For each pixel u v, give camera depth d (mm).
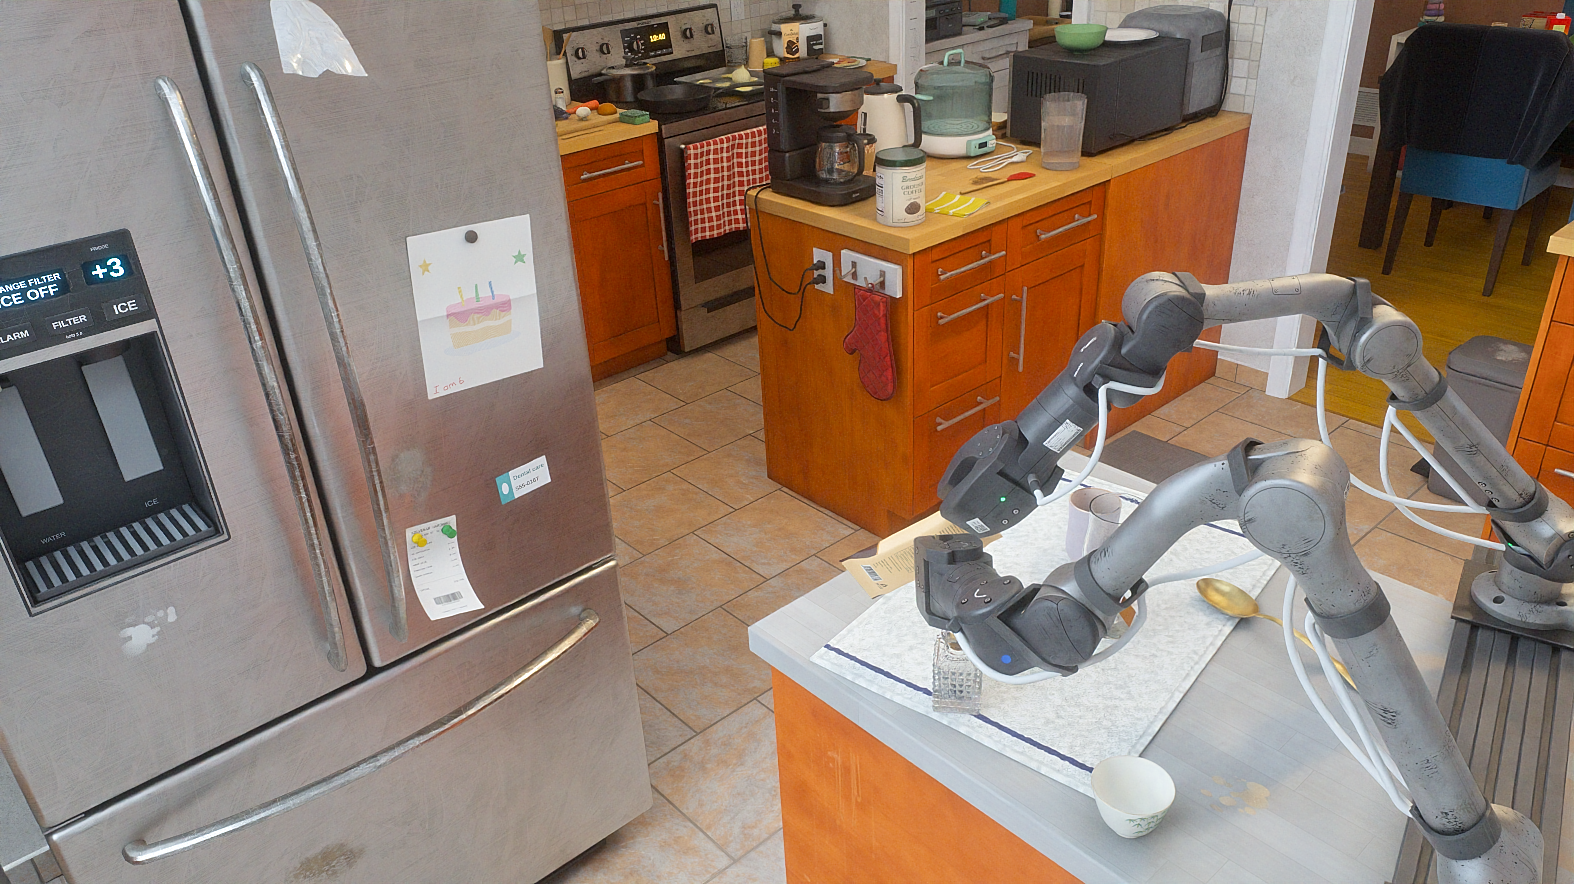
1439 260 4979
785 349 3315
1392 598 1449
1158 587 1487
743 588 3112
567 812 2143
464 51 1537
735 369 4358
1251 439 866
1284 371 3882
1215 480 868
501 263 1677
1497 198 4471
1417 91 4458
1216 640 1388
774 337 3335
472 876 2036
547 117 1650
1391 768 974
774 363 3380
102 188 1308
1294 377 3905
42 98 1242
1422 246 5139
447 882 2001
